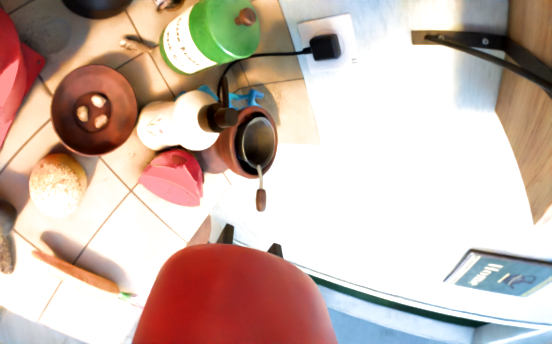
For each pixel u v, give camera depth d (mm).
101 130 218
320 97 358
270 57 333
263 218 916
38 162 158
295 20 269
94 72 184
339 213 602
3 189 122
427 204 404
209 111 195
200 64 266
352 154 419
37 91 141
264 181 674
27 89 127
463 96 222
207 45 225
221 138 281
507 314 520
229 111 190
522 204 254
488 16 132
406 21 198
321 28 255
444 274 558
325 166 486
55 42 141
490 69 173
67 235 196
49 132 165
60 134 163
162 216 322
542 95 89
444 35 181
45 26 123
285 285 65
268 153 338
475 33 155
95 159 222
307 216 709
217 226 1376
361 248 695
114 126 228
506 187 261
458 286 565
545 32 63
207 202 400
